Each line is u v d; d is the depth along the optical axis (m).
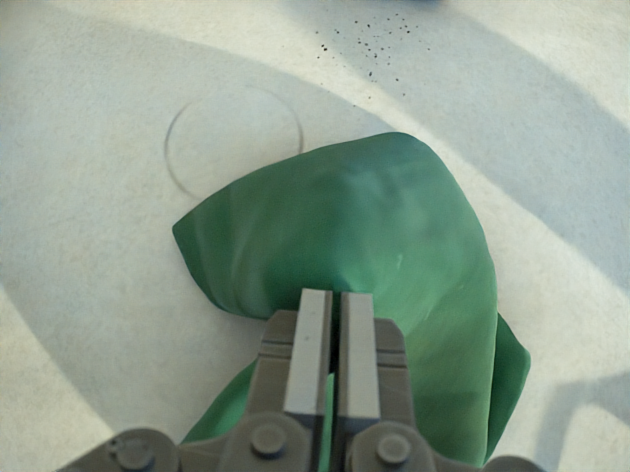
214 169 0.165
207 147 0.168
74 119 0.172
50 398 0.138
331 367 0.094
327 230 0.109
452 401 0.122
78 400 0.138
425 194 0.134
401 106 0.175
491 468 0.058
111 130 0.170
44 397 0.138
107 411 0.138
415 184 0.135
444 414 0.121
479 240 0.136
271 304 0.110
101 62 0.181
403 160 0.142
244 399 0.107
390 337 0.090
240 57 0.182
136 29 0.187
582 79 0.184
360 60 0.182
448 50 0.185
